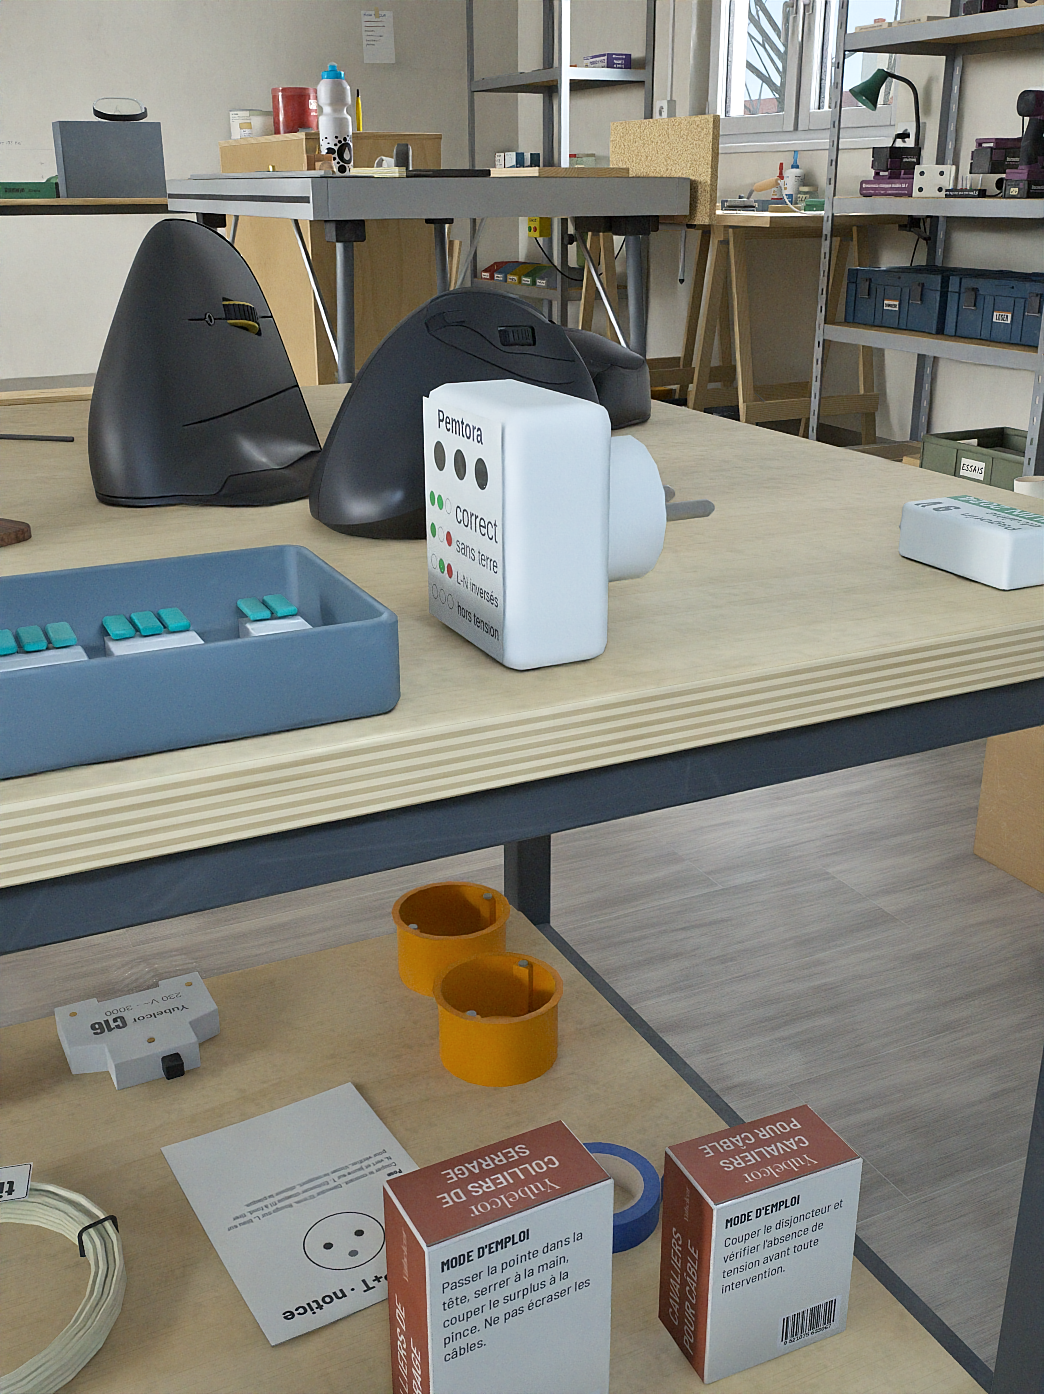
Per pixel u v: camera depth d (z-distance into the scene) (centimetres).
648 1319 58.8
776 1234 54.3
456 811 32.7
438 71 624.2
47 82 556.9
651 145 282.0
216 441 50.6
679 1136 70.1
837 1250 56.1
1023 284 339.7
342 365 253.7
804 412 431.9
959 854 192.7
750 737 36.0
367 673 29.1
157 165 429.8
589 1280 50.5
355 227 246.3
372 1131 70.4
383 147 361.0
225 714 27.9
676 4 518.1
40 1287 60.6
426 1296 47.1
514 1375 50.2
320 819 28.6
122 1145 69.6
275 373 55.2
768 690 32.9
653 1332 58.2
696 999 158.7
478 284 619.9
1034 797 180.4
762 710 33.0
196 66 579.3
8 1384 54.3
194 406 49.9
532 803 33.6
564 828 34.3
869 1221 124.7
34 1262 62.0
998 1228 123.8
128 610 33.6
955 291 360.1
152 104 576.4
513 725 30.0
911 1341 57.7
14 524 44.8
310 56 598.0
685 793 35.6
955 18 336.9
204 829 27.5
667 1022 154.3
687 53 516.6
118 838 26.8
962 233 405.7
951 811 205.8
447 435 32.9
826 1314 57.2
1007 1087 143.0
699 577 40.1
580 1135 70.2
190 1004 78.4
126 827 26.8
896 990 160.3
